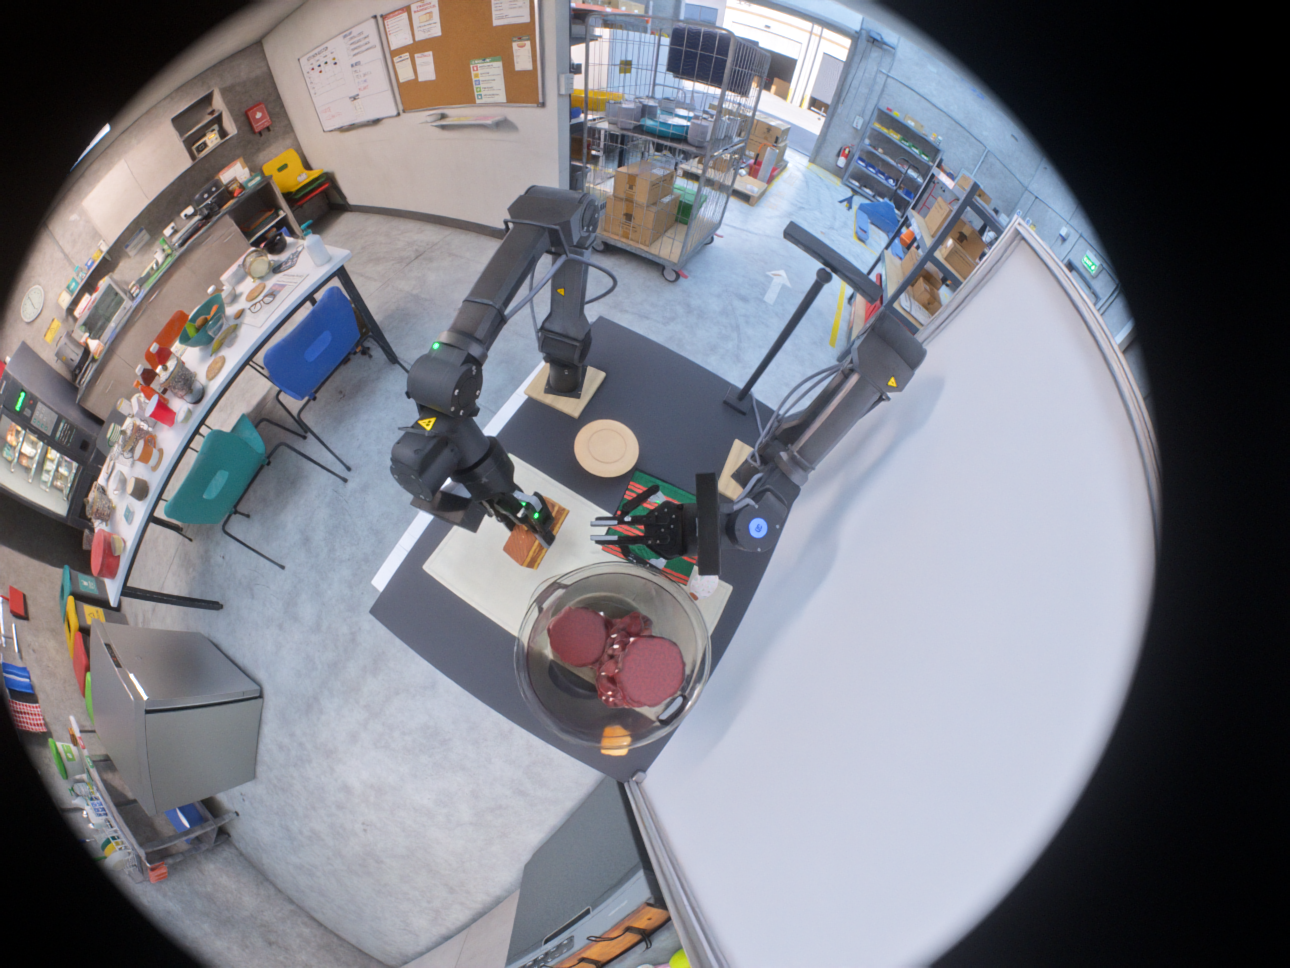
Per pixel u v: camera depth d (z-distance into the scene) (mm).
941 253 814
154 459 744
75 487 919
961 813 58
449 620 615
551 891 640
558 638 534
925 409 324
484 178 1587
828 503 522
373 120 1228
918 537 267
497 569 642
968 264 689
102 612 975
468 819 1079
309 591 1365
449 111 1144
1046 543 92
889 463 380
